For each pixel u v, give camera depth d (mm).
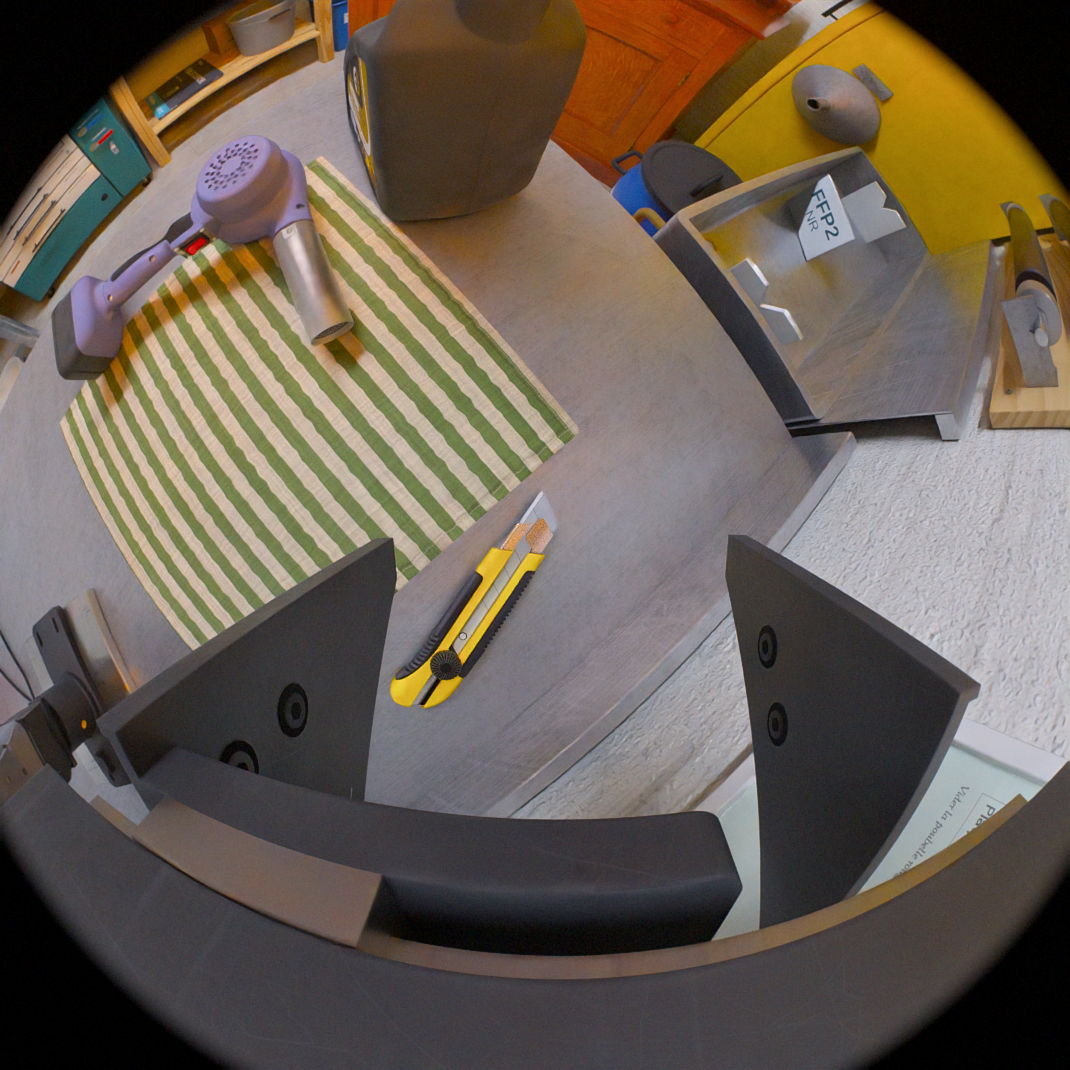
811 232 463
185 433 256
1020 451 167
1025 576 126
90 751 214
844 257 521
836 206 396
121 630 248
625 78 713
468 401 312
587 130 983
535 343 321
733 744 221
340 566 76
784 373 370
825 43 230
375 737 318
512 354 316
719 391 365
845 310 524
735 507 373
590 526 346
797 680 61
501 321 312
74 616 218
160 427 248
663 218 685
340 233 269
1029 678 95
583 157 1106
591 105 871
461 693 333
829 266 511
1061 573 102
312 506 291
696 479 367
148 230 208
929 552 203
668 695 296
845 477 331
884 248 538
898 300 415
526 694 346
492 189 258
